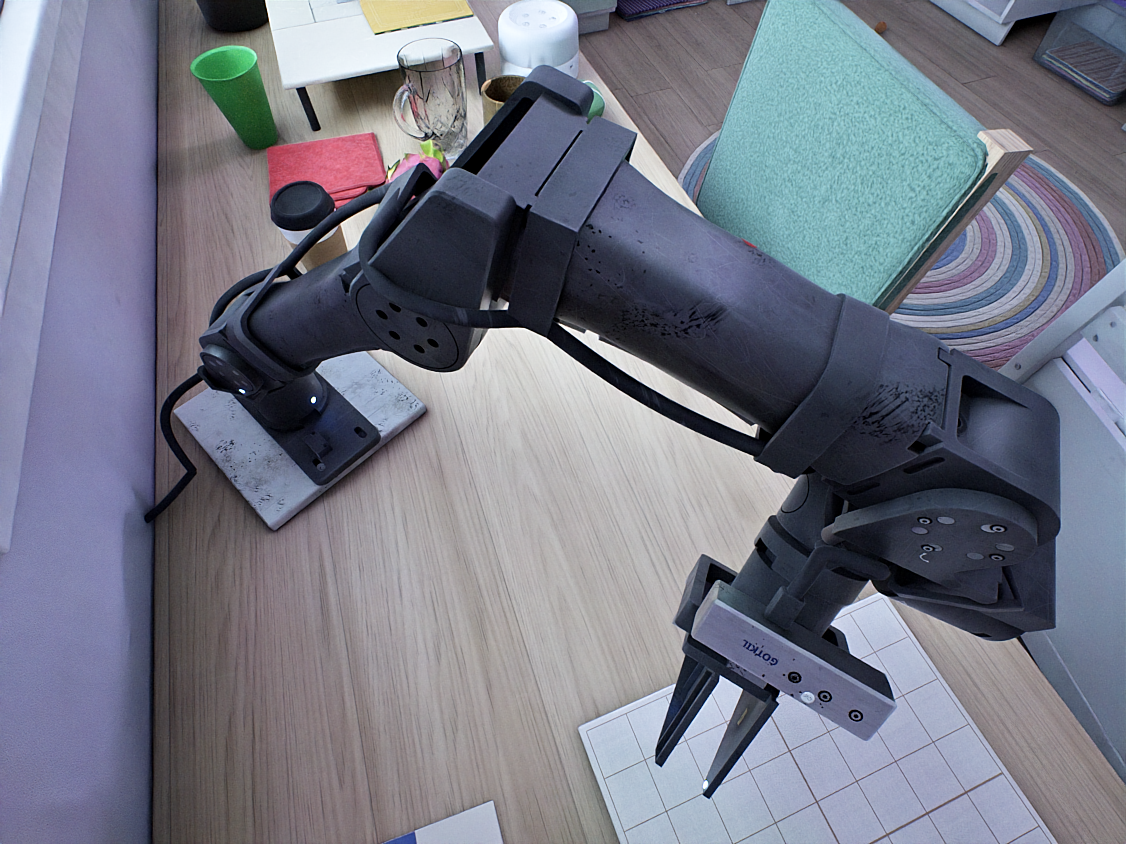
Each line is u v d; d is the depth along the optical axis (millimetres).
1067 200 1835
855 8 2518
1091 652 991
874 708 248
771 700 301
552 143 203
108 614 424
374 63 769
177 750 420
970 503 206
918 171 565
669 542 496
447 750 418
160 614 471
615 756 407
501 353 606
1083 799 396
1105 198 1845
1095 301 868
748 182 820
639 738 413
